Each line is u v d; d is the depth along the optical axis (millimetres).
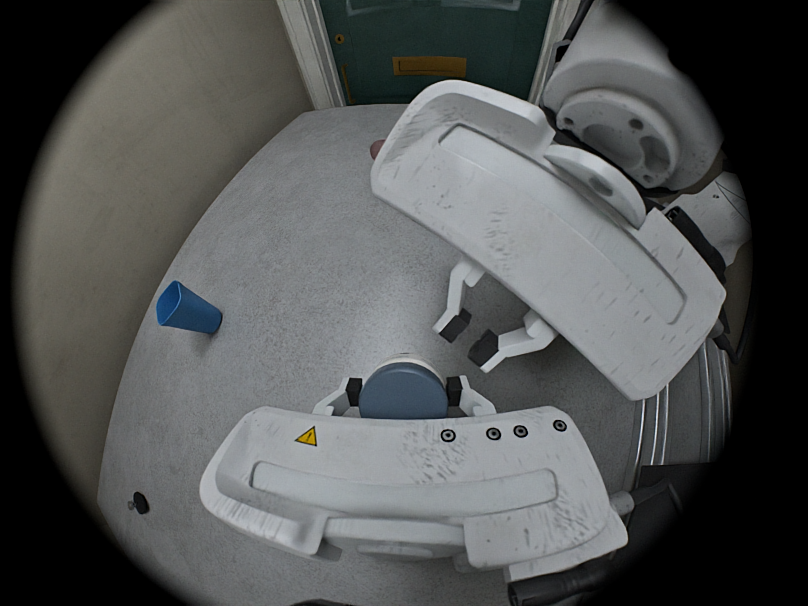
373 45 539
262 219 404
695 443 106
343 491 69
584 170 53
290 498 64
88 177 190
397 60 582
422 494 66
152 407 258
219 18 252
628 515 98
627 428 160
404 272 305
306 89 703
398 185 100
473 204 86
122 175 261
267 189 452
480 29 393
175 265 404
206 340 303
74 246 198
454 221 91
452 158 85
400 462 80
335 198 393
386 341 268
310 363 268
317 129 565
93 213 224
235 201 459
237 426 95
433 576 129
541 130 60
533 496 54
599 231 63
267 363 274
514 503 54
